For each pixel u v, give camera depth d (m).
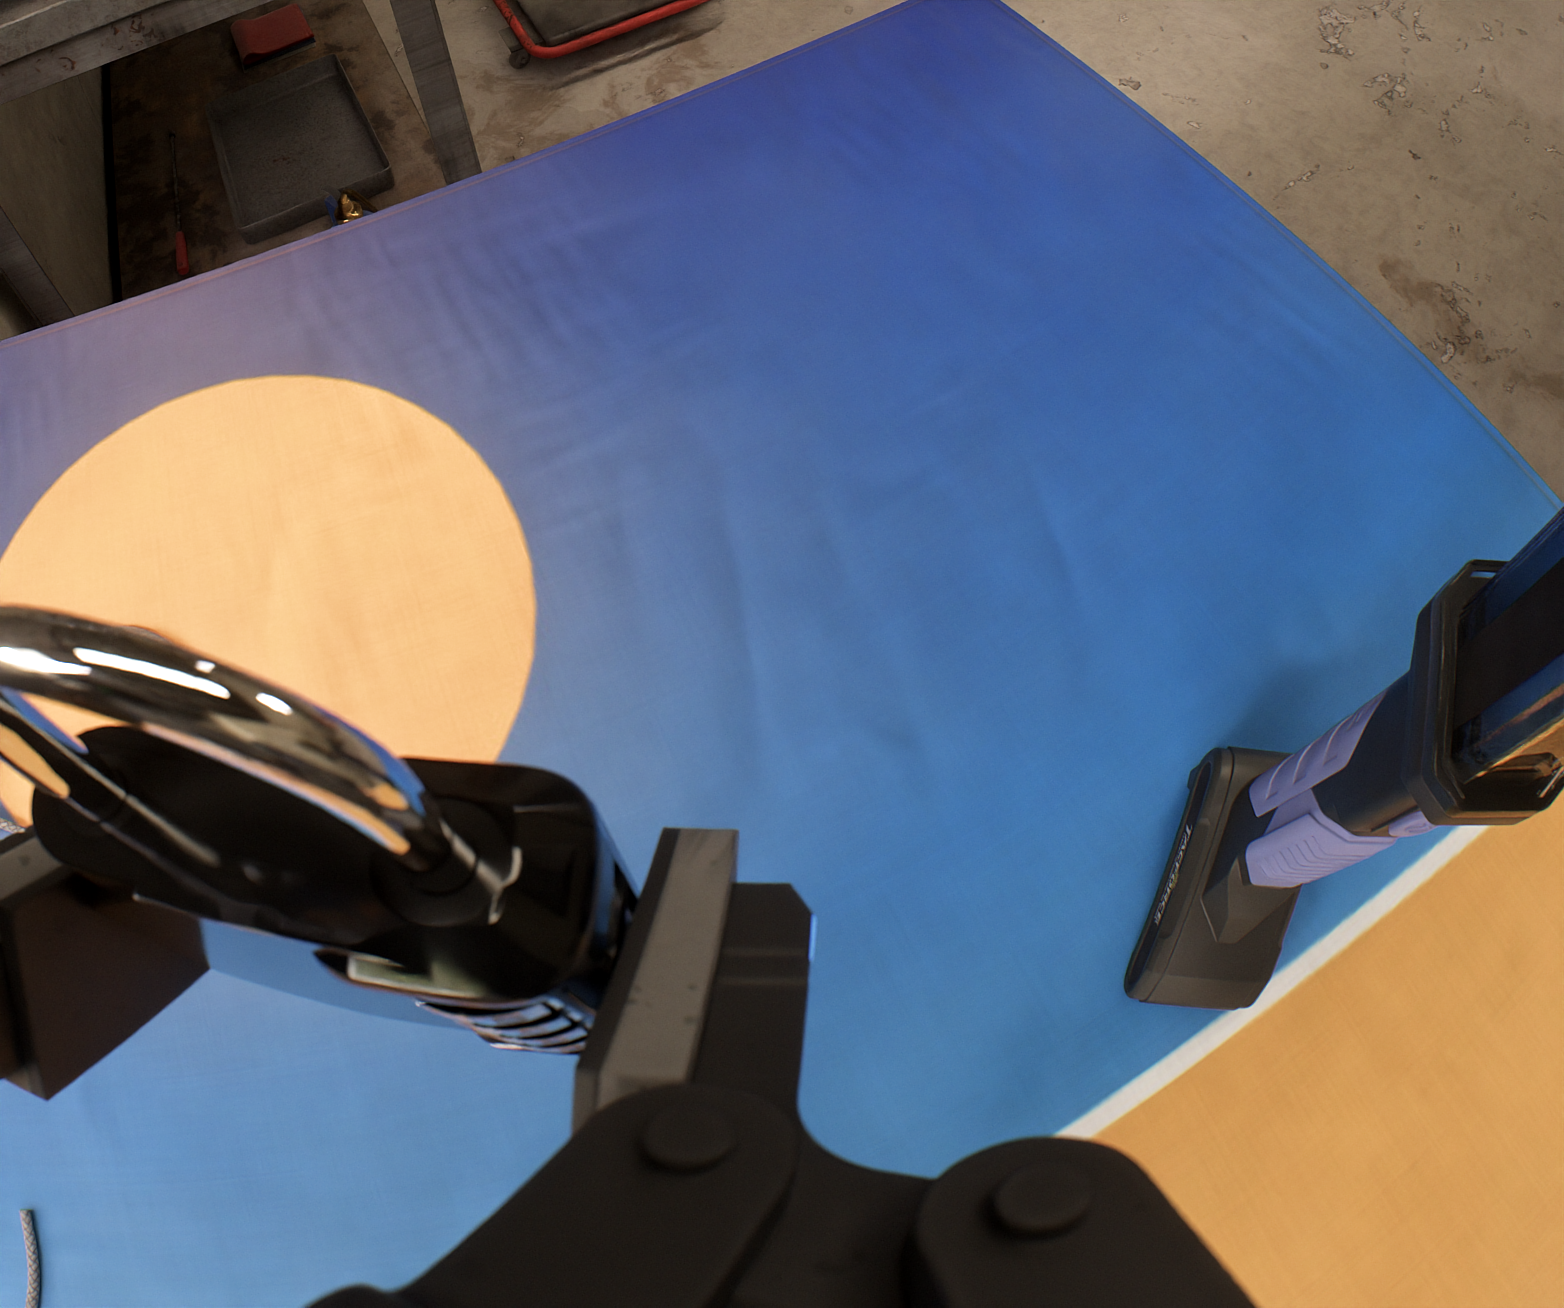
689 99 0.599
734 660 0.324
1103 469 0.335
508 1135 0.191
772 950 0.051
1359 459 0.283
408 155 1.599
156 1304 0.134
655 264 0.501
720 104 0.588
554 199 0.558
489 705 0.333
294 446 0.459
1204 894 0.168
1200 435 0.328
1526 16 1.269
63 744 0.051
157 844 0.051
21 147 1.343
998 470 0.353
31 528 0.444
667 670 0.328
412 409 0.463
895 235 0.472
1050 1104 0.145
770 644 0.325
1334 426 0.300
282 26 1.976
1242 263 0.384
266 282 0.557
